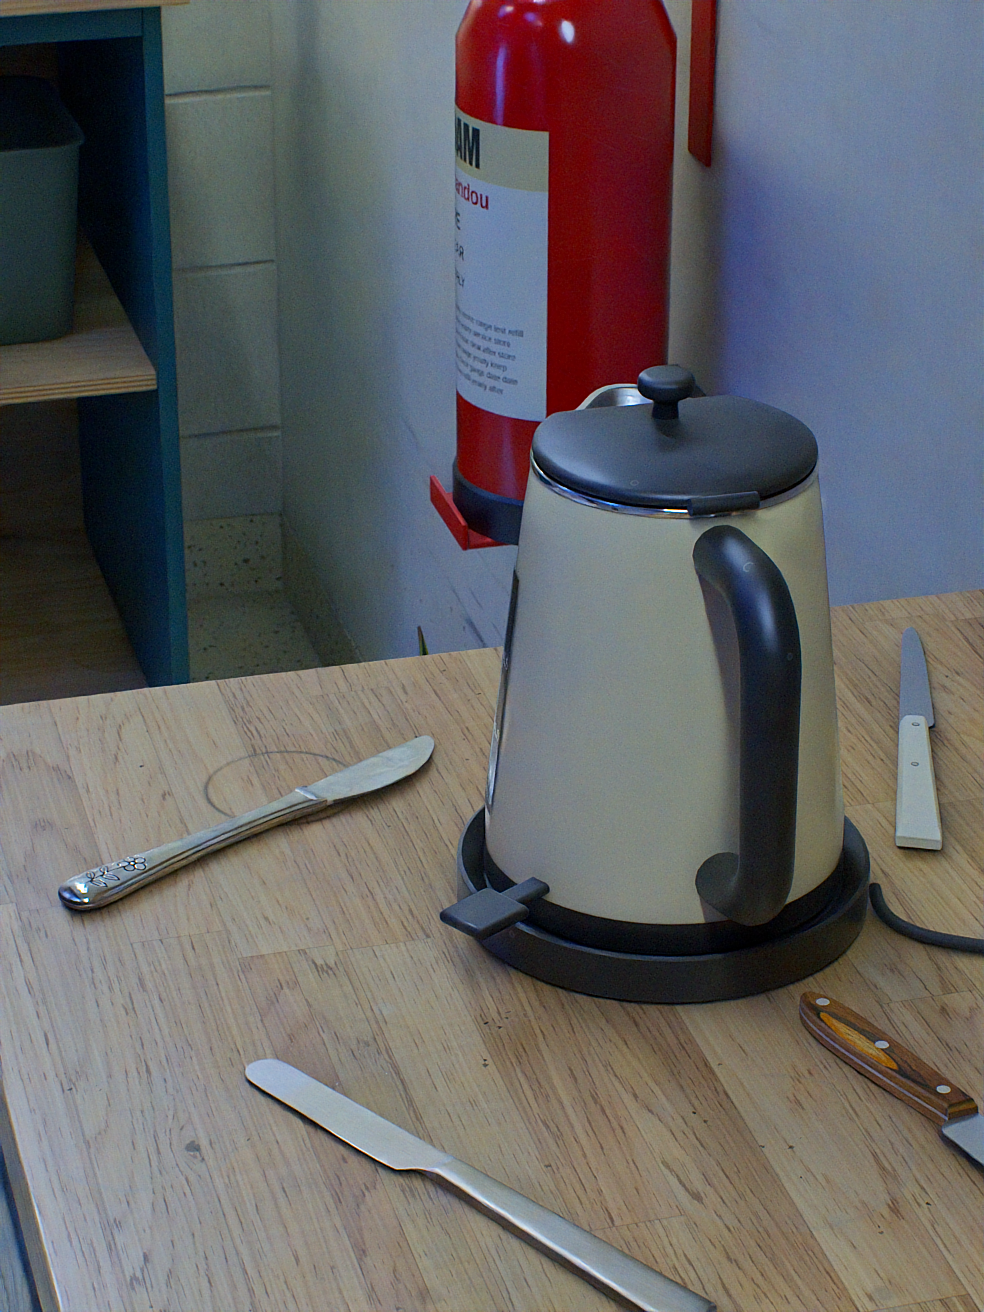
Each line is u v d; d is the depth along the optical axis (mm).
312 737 1580
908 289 1880
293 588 3817
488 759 1560
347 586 3532
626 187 2126
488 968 1390
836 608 1712
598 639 1325
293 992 1373
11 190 3076
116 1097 1302
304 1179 1252
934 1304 1184
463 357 2214
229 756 1562
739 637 1259
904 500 1925
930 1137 1279
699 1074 1318
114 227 3249
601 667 1328
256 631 3782
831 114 1966
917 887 1453
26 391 3067
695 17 2175
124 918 1427
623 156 2116
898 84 1859
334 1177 1253
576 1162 1263
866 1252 1212
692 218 2245
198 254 3681
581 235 2130
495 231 2144
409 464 3173
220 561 3848
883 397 1938
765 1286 1193
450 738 1579
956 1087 1289
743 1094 1305
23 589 3604
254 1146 1272
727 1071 1320
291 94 3514
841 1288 1192
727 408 1366
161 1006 1363
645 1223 1228
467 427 2231
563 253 2134
